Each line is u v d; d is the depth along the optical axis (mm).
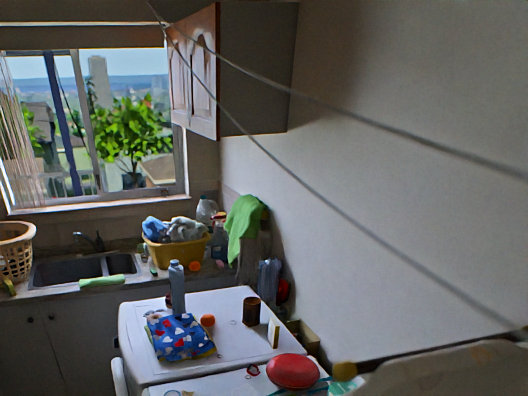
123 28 1922
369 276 1271
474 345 652
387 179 1111
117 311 2315
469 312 937
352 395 639
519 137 754
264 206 1864
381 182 1136
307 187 527
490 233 848
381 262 1203
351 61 1157
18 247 2478
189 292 2364
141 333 1667
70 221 2465
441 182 942
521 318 819
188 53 1669
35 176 2268
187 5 1868
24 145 2168
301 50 1389
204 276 2291
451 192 921
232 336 1627
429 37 897
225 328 1679
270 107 1525
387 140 1082
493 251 850
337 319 1506
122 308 1850
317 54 1306
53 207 2442
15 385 2450
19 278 2195
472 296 921
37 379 2466
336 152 1311
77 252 2584
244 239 1899
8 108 2027
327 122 1326
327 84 1286
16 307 2134
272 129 1577
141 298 2303
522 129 747
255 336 1622
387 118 1066
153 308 1841
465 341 671
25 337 2261
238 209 2017
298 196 1609
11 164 2222
